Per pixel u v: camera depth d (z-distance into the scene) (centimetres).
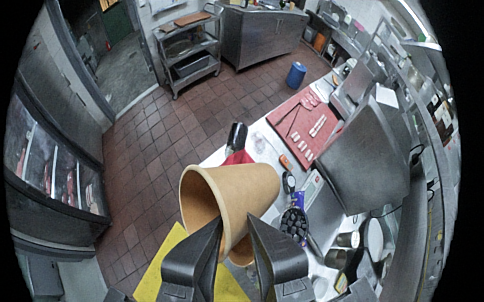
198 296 5.4
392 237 31.2
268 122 60.3
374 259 33.4
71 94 66.6
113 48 267.2
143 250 106.9
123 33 276.9
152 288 39.6
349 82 60.1
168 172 137.2
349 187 38.8
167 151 145.5
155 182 132.4
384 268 29.4
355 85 56.9
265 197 15.8
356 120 27.7
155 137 150.9
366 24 125.3
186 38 150.0
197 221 16.7
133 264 99.5
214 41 147.2
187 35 140.8
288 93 189.4
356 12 129.6
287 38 182.6
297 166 53.7
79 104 84.5
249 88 185.7
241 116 166.7
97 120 127.7
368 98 23.5
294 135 56.1
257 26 135.5
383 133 20.1
